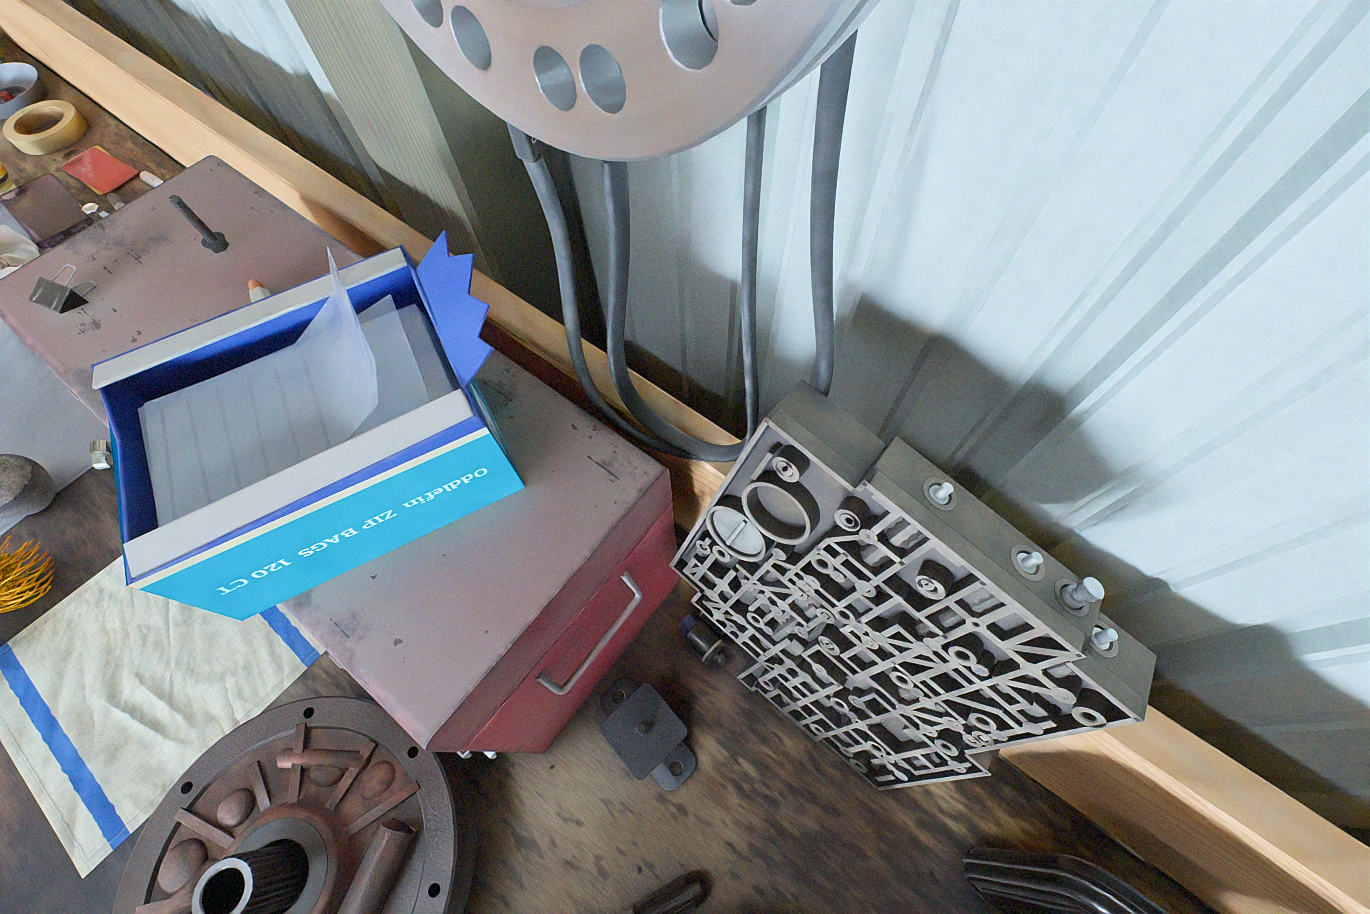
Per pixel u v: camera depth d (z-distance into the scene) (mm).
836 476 332
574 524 367
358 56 422
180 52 997
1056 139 281
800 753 554
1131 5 231
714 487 500
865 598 380
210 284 461
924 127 312
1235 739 539
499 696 365
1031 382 403
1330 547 342
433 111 425
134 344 436
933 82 293
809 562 411
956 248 352
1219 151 248
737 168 413
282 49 734
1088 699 323
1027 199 309
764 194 435
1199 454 353
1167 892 503
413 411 302
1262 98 228
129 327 443
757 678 573
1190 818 395
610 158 146
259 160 655
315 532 311
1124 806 450
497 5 136
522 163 515
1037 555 316
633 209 521
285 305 332
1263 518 356
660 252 544
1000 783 541
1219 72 227
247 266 469
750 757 553
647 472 383
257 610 343
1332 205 235
